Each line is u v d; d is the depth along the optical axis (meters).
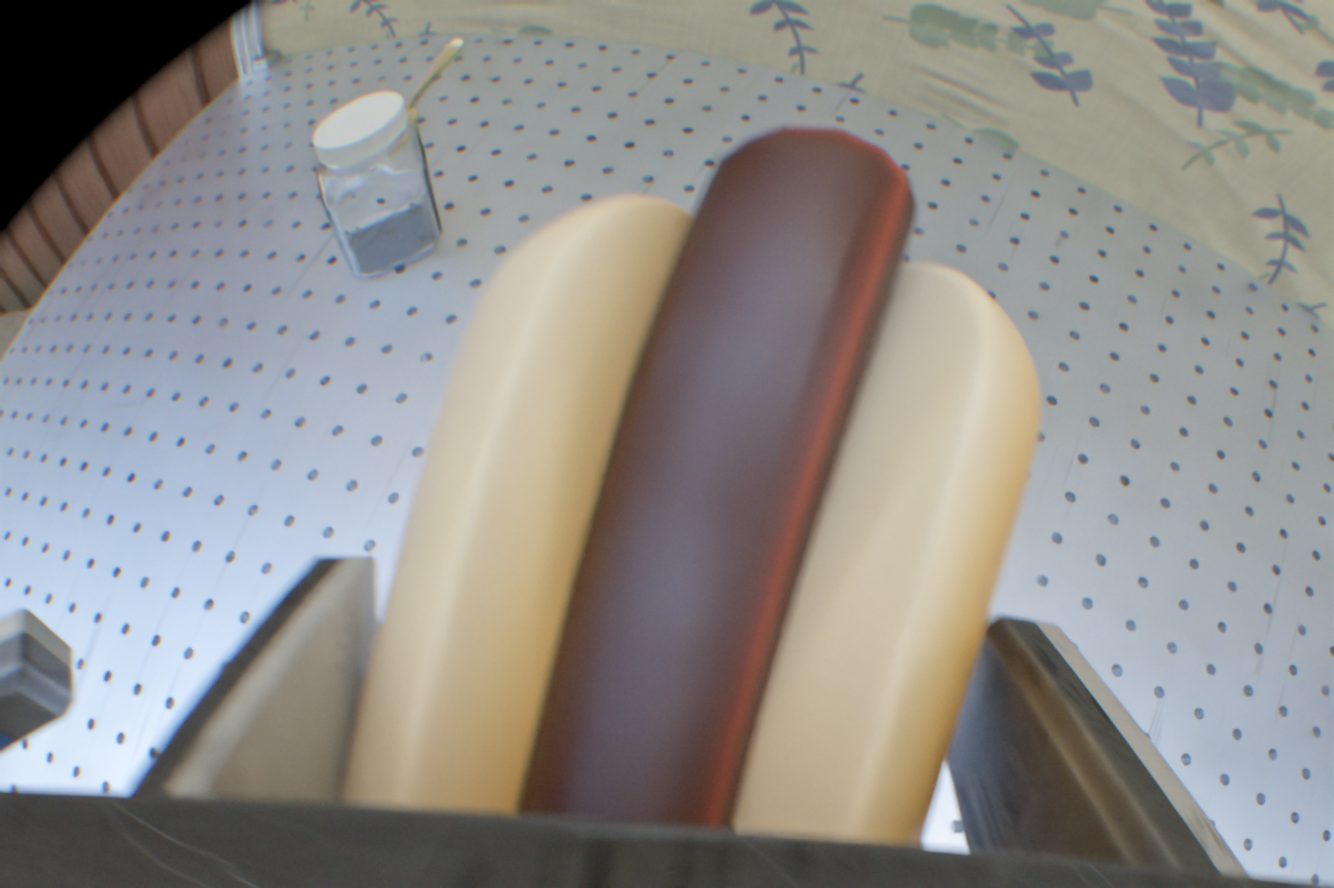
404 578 0.084
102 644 0.364
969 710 0.109
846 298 0.078
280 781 0.072
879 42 0.373
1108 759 0.082
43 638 0.075
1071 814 0.083
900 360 0.085
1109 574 0.458
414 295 0.389
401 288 0.387
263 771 0.067
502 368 0.075
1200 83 0.321
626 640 0.087
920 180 0.437
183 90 0.360
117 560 0.363
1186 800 0.079
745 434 0.082
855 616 0.090
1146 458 0.462
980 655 0.107
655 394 0.081
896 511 0.086
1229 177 0.395
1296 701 0.480
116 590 0.364
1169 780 0.082
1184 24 0.273
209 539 0.375
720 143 0.415
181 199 0.344
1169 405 0.465
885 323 0.087
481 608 0.084
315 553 0.388
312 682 0.077
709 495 0.083
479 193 0.391
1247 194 0.402
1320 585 0.484
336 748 0.088
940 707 0.094
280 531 0.383
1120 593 0.459
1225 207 0.424
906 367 0.085
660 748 0.090
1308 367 0.485
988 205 0.444
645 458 0.083
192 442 0.369
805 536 0.090
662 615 0.086
